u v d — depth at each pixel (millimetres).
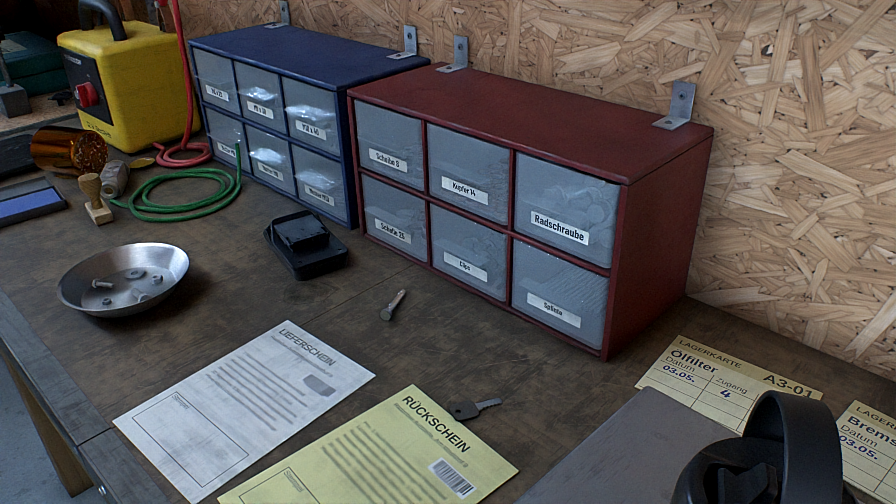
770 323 734
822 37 592
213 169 1142
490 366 697
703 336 730
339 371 695
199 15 1389
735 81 662
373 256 893
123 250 860
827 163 629
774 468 243
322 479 575
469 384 674
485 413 639
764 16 619
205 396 667
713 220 736
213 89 1093
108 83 1141
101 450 608
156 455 602
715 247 747
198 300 815
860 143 602
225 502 556
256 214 1007
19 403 1900
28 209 1012
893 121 577
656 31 700
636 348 716
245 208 1026
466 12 874
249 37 1094
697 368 684
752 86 652
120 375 699
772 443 268
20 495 1619
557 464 529
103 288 821
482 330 750
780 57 623
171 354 727
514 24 827
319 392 669
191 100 1168
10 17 2150
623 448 539
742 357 698
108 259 851
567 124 710
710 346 715
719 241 741
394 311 785
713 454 264
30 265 896
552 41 797
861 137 600
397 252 892
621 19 723
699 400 644
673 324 750
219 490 568
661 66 711
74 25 1953
